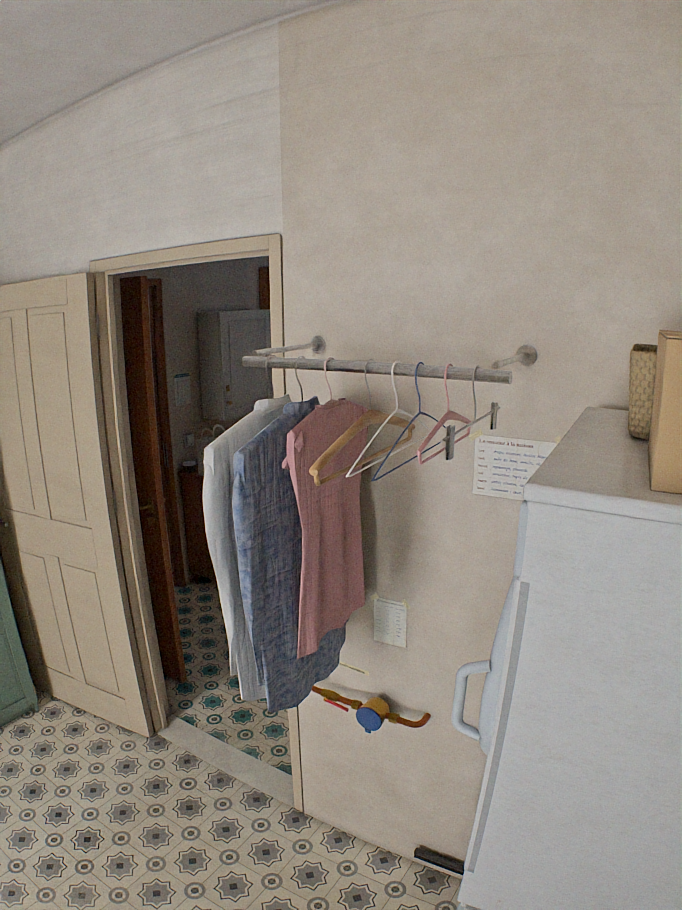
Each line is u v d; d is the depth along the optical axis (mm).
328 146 1360
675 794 600
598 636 625
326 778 1926
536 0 989
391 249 1343
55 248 2068
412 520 1489
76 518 2239
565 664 656
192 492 3795
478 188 1192
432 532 1465
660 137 953
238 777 2246
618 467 693
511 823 752
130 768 2259
